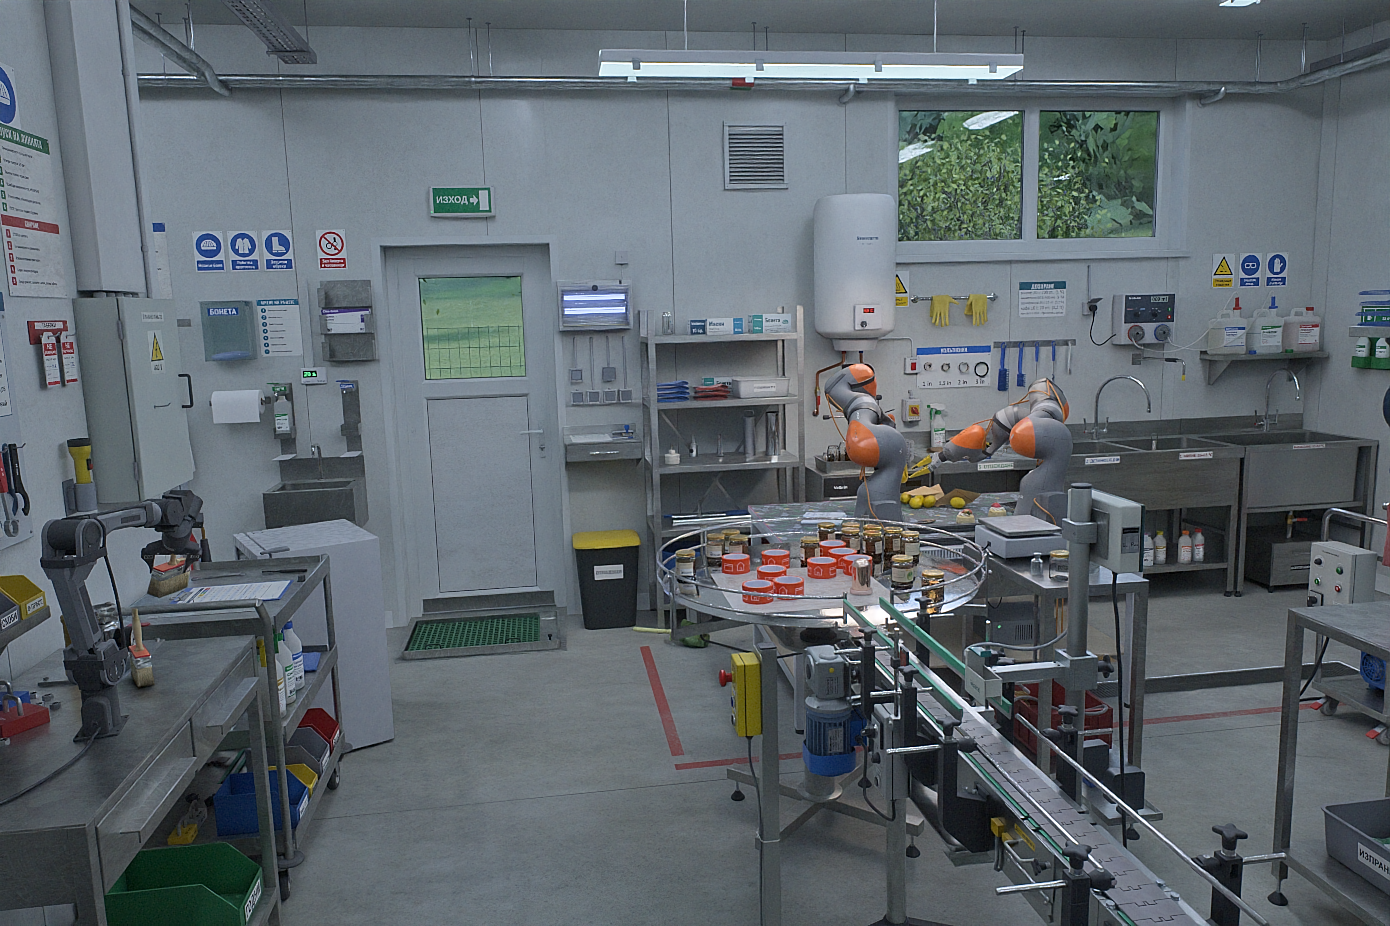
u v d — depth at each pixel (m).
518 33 5.211
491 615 5.573
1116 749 3.246
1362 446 5.805
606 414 5.571
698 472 5.700
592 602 5.372
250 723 2.605
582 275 5.441
